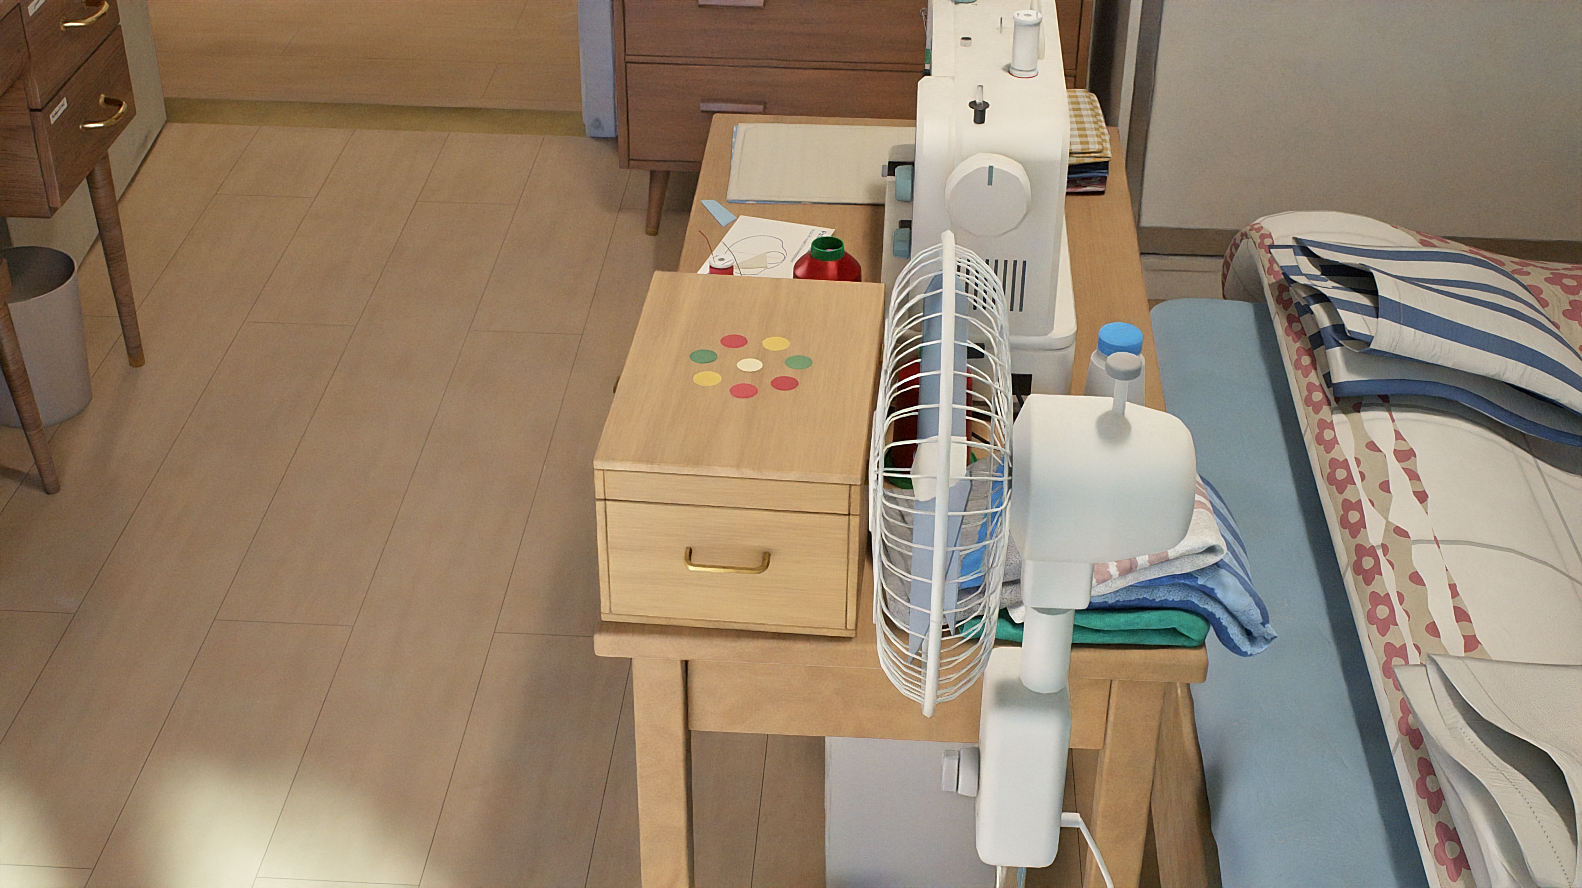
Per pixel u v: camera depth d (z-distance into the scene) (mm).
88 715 2649
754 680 1676
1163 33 3347
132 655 2752
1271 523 2103
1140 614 1590
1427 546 1847
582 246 3748
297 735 2621
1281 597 1991
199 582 2889
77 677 2713
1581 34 3306
